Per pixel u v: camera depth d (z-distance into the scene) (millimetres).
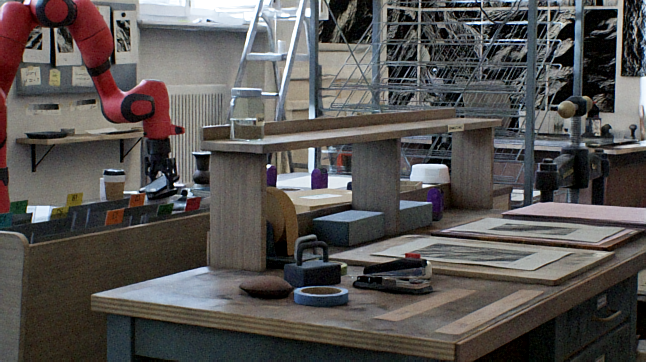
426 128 3219
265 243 2587
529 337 2518
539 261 2660
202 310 2197
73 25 3664
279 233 2647
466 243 2920
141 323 2306
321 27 8402
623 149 6148
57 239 2653
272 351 2166
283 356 2155
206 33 7482
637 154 6482
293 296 2322
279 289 2298
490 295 2350
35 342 2659
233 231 2604
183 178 7179
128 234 2855
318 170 3989
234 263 2609
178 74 7256
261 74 7849
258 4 7354
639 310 3565
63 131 6088
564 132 8984
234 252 2607
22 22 3582
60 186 6206
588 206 3512
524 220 3348
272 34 7445
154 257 2970
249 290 2305
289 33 8058
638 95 8949
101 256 2787
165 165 3875
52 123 6130
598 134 8954
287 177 4570
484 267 2595
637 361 3339
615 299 2859
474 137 3696
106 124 6493
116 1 6509
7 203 3630
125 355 2318
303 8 7169
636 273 3008
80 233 2721
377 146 3140
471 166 3708
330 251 2868
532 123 4449
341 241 2935
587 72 9118
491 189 3689
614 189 6286
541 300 2314
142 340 2308
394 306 2237
